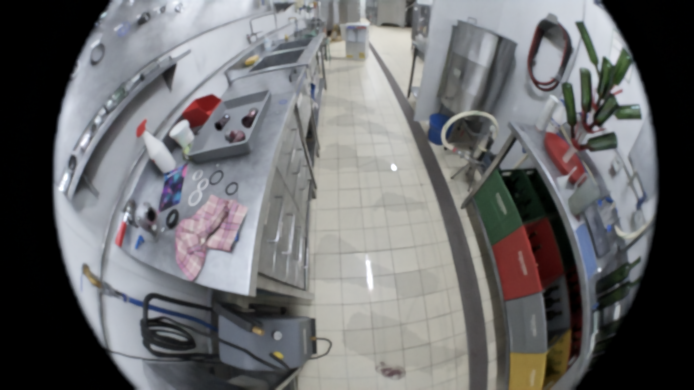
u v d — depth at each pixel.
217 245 0.382
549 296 0.580
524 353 0.421
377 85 2.784
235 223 0.421
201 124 0.736
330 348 0.839
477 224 1.352
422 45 1.734
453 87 1.399
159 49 0.388
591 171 0.518
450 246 1.259
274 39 1.853
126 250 0.285
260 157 0.578
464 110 1.437
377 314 1.001
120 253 0.258
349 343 0.881
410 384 0.662
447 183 1.612
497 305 0.924
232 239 0.394
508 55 0.911
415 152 1.850
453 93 1.430
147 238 0.360
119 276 0.211
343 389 0.662
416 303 1.030
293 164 0.865
